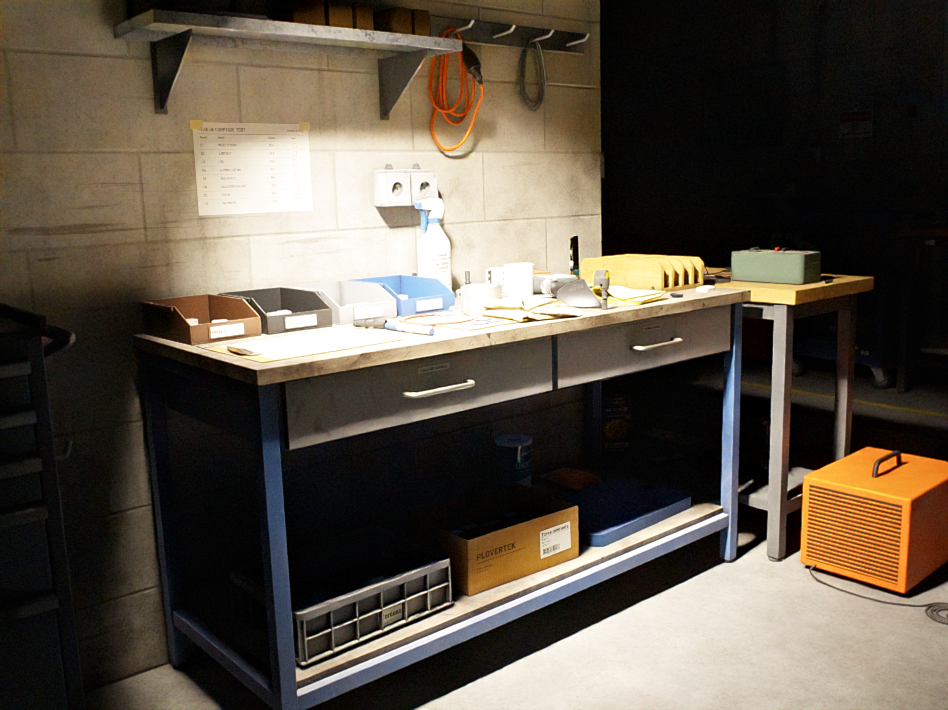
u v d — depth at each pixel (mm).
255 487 2287
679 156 6206
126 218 2004
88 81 1918
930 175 4965
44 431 1493
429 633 1980
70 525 2002
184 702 2020
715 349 2501
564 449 3005
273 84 2192
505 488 2475
